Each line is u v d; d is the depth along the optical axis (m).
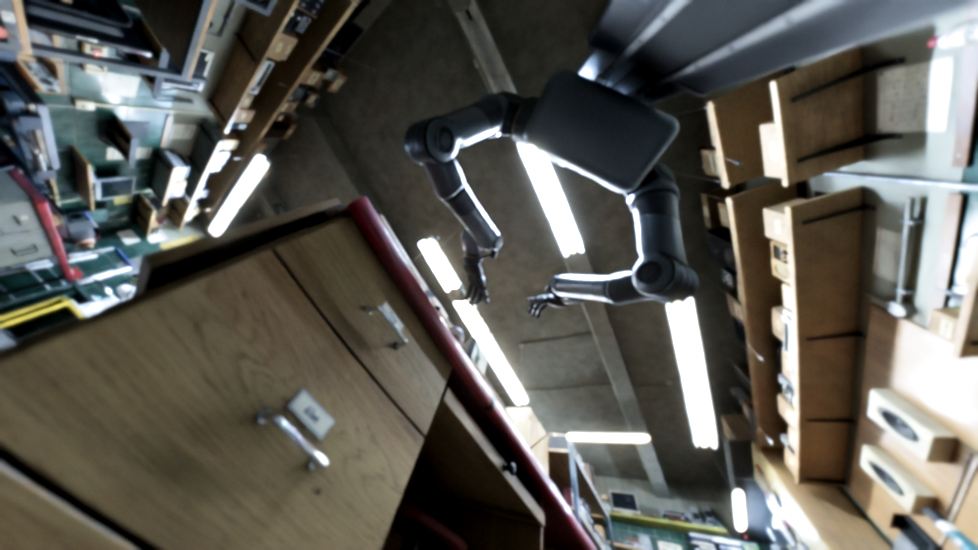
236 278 0.266
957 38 0.543
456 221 2.876
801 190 1.201
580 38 1.777
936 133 0.697
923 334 0.891
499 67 1.822
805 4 0.143
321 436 0.281
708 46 0.228
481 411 0.625
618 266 2.462
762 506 2.477
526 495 0.641
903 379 1.013
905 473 1.111
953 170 0.690
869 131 0.858
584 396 3.445
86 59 0.892
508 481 0.593
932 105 0.683
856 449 1.381
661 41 0.256
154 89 1.463
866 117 0.851
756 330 1.615
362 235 0.469
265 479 0.224
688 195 1.981
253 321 0.266
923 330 0.887
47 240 1.587
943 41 0.565
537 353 3.366
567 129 0.446
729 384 2.595
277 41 1.617
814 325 1.230
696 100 1.699
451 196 0.503
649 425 3.284
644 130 0.404
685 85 0.319
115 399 0.167
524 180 2.416
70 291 2.443
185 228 3.536
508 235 2.735
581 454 4.124
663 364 2.776
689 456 3.298
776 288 1.461
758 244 1.398
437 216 2.932
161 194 2.541
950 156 0.686
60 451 0.141
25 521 0.124
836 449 1.494
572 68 1.881
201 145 2.345
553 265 2.709
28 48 0.768
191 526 0.174
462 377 0.569
